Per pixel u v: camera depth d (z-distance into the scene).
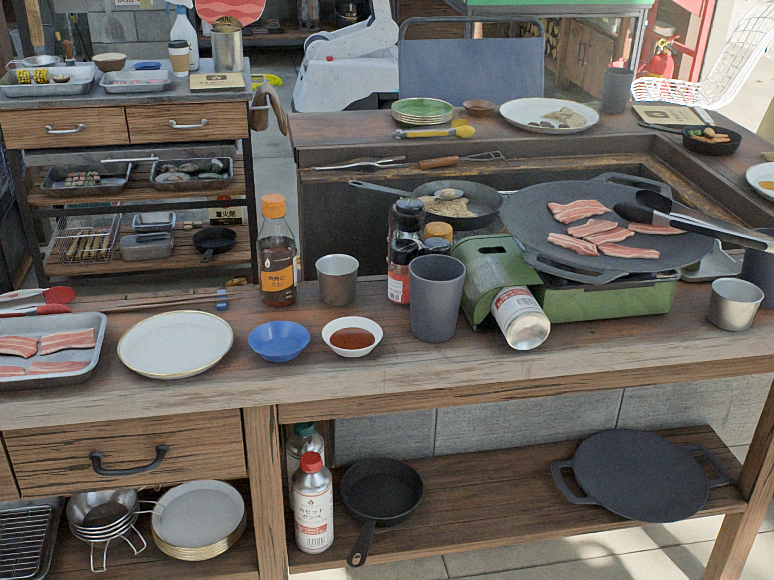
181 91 2.295
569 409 1.565
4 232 2.563
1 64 2.587
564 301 1.195
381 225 1.969
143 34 5.017
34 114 2.221
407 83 2.683
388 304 1.268
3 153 2.342
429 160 1.935
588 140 2.019
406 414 1.491
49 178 2.489
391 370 1.115
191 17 4.994
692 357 1.211
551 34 5.131
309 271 2.000
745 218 1.695
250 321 1.215
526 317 1.125
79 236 2.509
